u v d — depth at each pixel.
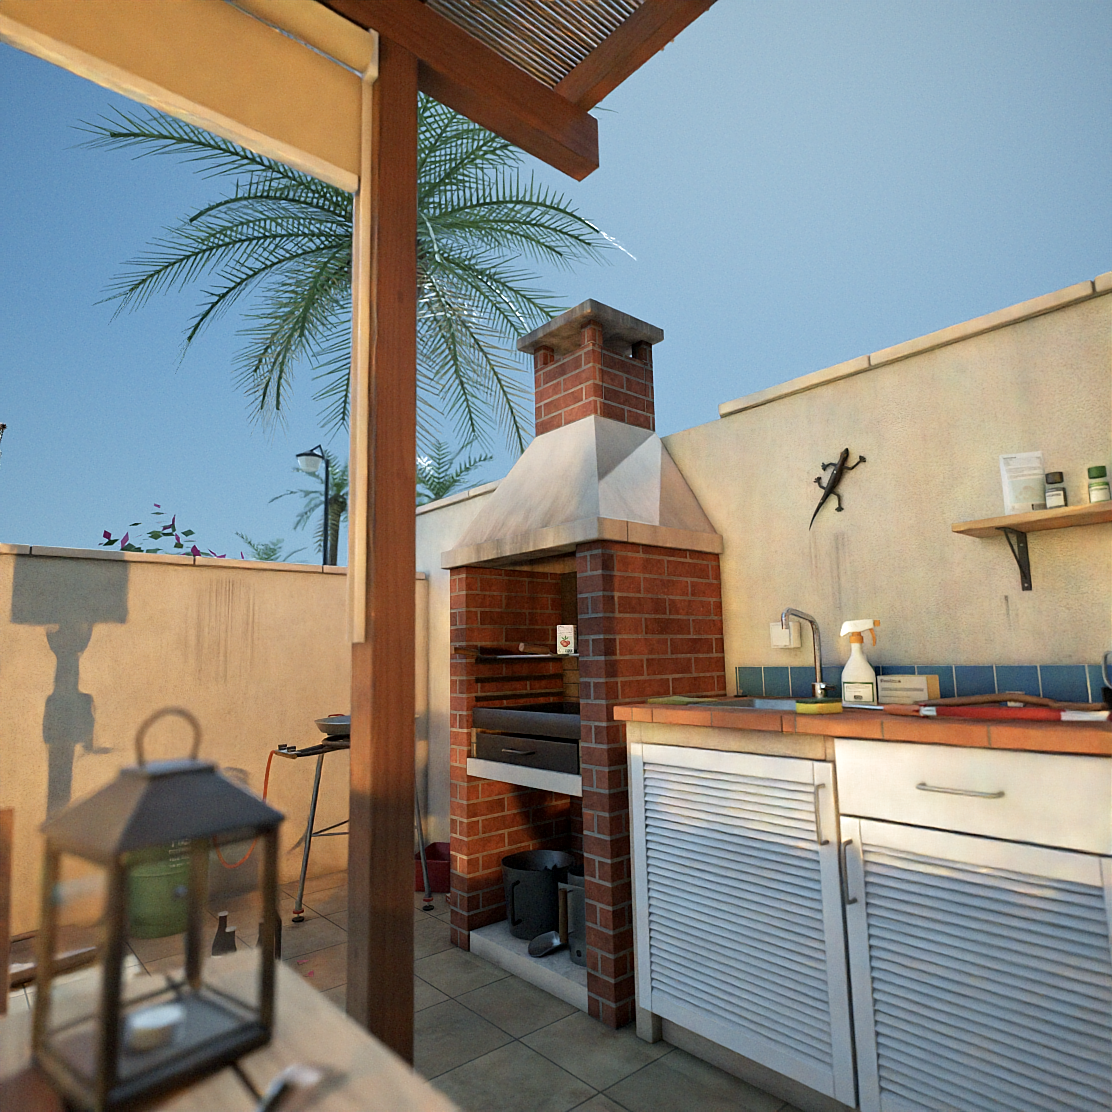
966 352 1.983
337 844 3.590
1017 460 1.789
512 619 2.854
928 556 2.023
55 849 0.561
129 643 3.093
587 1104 1.671
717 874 1.790
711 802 1.809
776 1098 1.678
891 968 1.452
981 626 1.908
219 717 3.296
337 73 1.398
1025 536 1.841
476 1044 1.942
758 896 1.696
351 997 1.240
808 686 2.258
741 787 1.750
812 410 2.329
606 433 2.562
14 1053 0.569
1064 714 1.315
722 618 2.541
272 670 3.477
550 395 2.795
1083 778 1.229
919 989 1.408
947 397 2.013
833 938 1.543
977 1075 1.324
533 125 1.697
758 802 1.707
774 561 2.397
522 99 1.682
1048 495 1.711
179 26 1.207
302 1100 0.500
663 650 2.311
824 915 1.562
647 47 1.645
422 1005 2.168
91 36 1.116
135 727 3.072
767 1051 1.642
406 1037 1.231
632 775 2.014
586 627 2.199
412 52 1.485
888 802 1.475
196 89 1.214
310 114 1.350
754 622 2.440
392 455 1.341
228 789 0.587
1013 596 1.855
